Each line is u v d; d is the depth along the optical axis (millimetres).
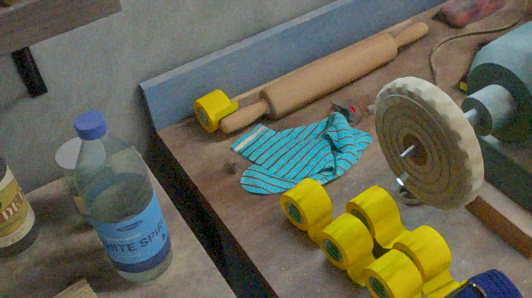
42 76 866
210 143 969
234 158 939
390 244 771
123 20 881
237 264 1208
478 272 748
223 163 933
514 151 744
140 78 953
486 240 781
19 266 857
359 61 1010
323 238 763
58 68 872
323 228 819
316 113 994
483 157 783
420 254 712
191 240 858
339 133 915
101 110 950
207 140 975
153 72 959
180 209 1171
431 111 593
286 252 801
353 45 1030
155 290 804
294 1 1024
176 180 1121
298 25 1029
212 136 981
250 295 1297
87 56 884
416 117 618
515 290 640
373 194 782
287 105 966
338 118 935
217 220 877
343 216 766
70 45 861
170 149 969
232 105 936
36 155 935
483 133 674
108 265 842
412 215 823
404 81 624
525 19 1120
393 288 688
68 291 799
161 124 998
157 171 1084
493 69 668
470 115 662
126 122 988
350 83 1040
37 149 930
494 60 664
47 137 927
